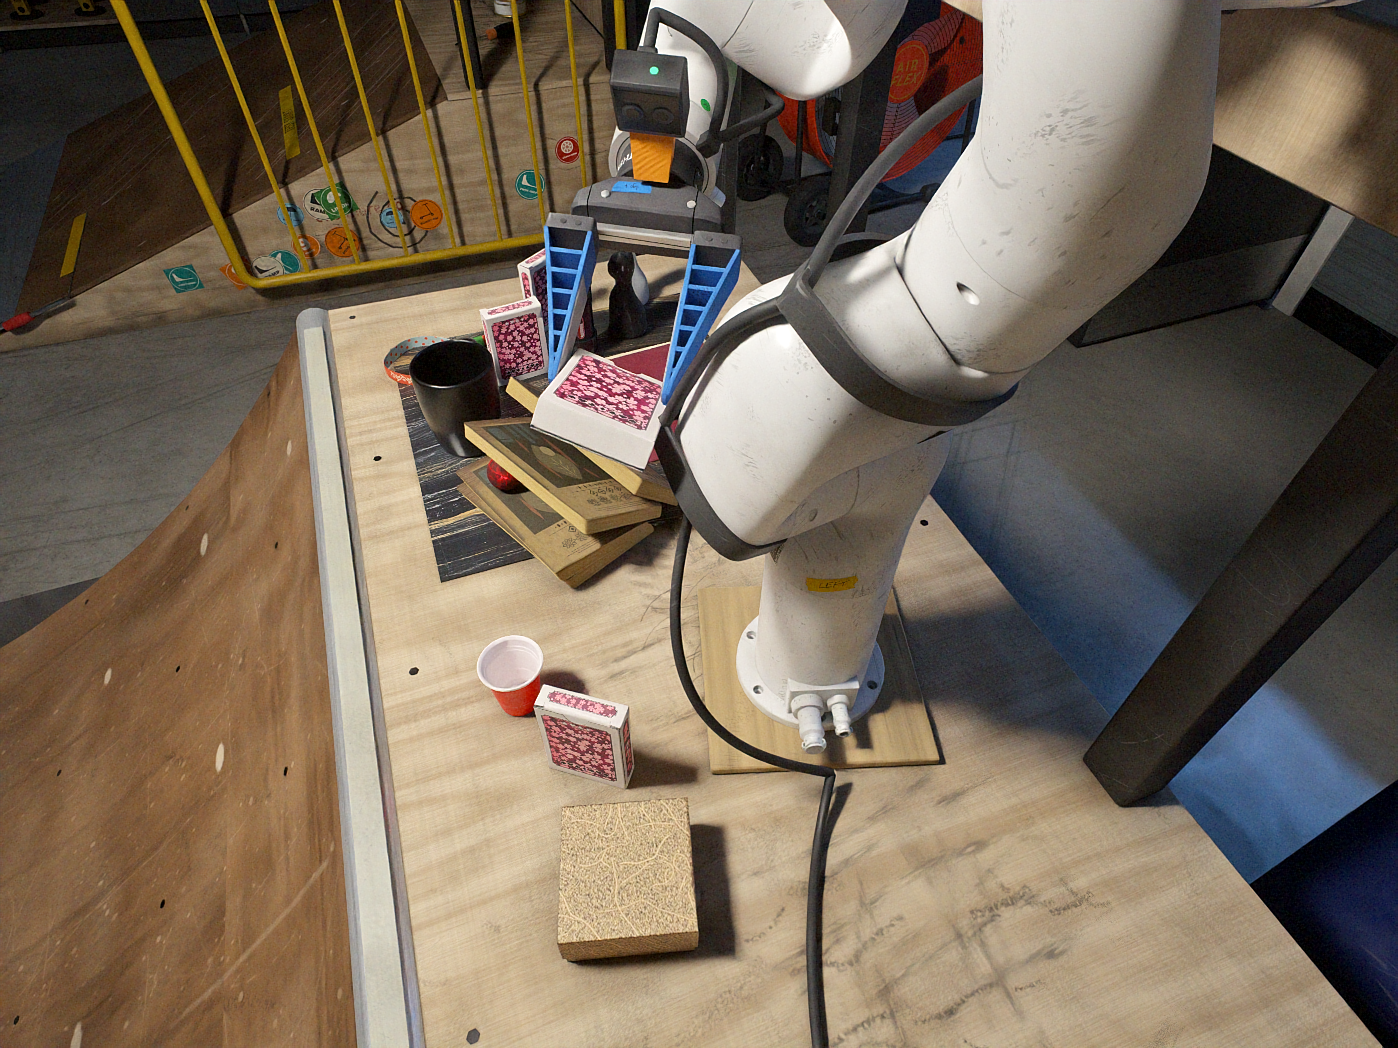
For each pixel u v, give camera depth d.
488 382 0.837
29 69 3.515
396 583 0.779
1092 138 0.251
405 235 2.332
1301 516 0.434
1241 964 0.564
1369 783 1.402
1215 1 0.226
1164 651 0.547
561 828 0.574
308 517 0.872
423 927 0.573
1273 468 1.925
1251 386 2.134
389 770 0.653
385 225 2.294
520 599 0.767
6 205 2.676
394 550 0.807
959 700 0.698
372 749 0.656
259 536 0.977
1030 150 0.268
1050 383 2.140
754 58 0.553
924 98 2.547
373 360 1.017
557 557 0.752
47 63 3.565
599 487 0.778
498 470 0.788
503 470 0.788
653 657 0.724
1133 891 0.594
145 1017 0.767
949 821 0.627
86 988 0.842
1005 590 0.779
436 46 2.354
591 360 0.502
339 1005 0.570
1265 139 0.407
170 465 1.903
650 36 0.491
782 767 0.599
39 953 0.910
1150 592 1.673
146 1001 0.776
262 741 0.801
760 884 0.594
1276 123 0.401
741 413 0.376
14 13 3.644
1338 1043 0.534
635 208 0.527
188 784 0.882
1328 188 0.386
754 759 0.649
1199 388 2.128
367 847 0.603
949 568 0.797
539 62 2.281
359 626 0.737
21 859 1.008
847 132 1.206
